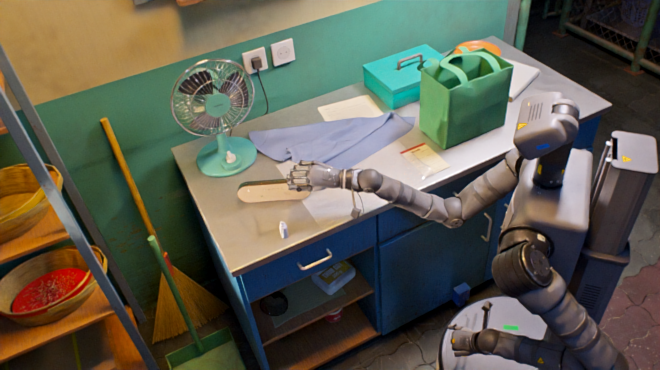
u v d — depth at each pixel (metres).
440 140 1.827
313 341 2.131
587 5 3.747
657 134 3.057
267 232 1.602
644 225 2.559
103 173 1.911
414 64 2.092
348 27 2.055
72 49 1.626
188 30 1.766
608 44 3.654
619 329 2.160
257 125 2.016
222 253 1.553
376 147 1.863
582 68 3.631
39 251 1.965
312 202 1.684
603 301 1.394
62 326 1.761
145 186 2.025
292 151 1.859
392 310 2.055
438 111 1.772
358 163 1.810
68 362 2.008
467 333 1.604
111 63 1.706
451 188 1.799
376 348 2.177
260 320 1.909
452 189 1.805
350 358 2.152
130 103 1.811
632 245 2.474
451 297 2.225
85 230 2.009
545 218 1.209
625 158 1.155
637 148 1.177
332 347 2.105
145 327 2.329
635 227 2.554
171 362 2.143
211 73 1.715
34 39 1.560
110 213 2.019
